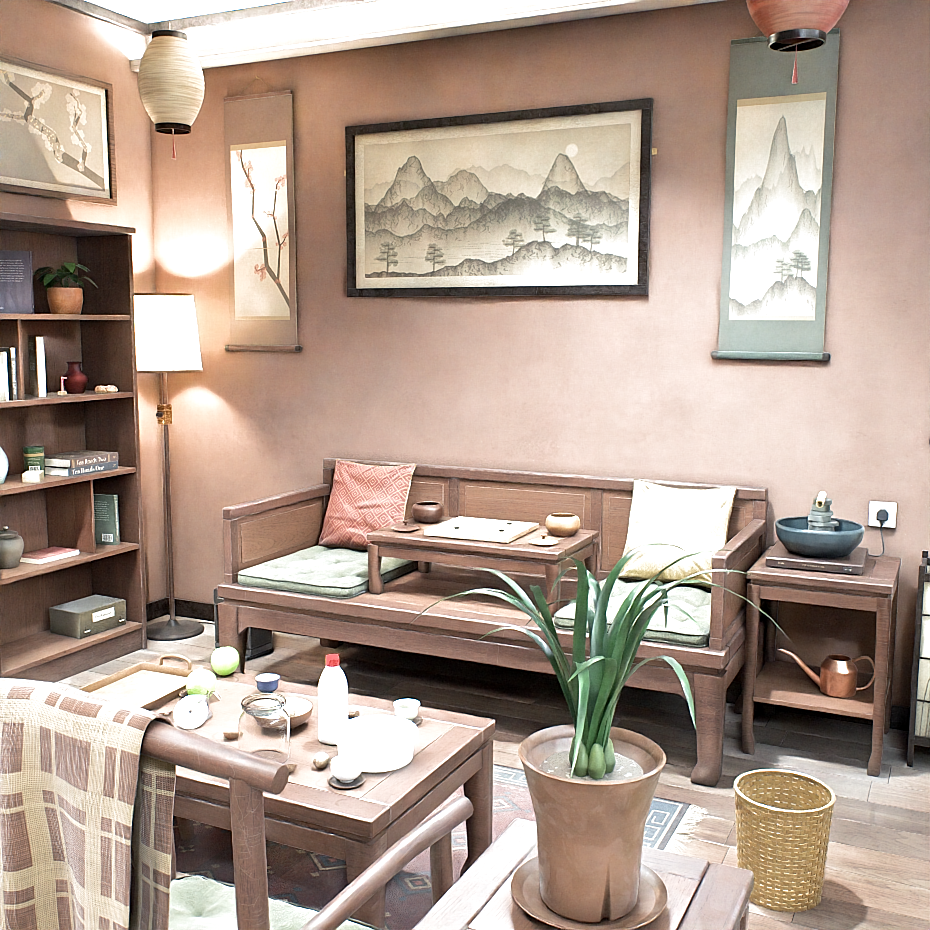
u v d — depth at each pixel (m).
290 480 4.669
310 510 4.388
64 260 4.358
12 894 1.244
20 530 4.236
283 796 2.158
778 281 3.645
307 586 3.775
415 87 4.178
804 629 3.758
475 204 4.113
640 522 3.778
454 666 4.310
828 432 3.643
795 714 3.789
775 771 2.676
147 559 4.937
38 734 1.212
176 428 4.921
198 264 4.753
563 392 4.054
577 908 1.076
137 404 4.391
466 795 2.582
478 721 2.571
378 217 4.309
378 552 3.756
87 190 4.458
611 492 3.958
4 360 3.810
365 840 2.081
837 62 3.481
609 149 3.855
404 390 4.361
